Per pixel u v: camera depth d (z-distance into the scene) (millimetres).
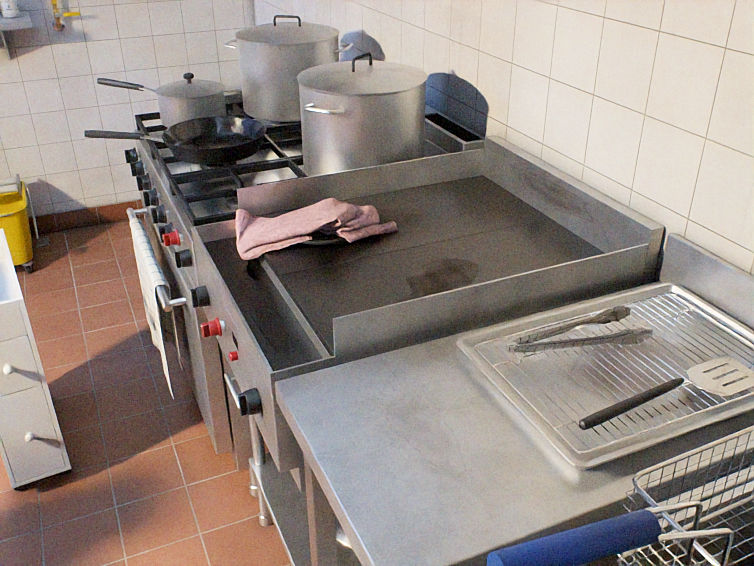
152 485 2216
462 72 1957
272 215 1689
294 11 3096
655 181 1396
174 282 2071
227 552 1999
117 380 2666
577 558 575
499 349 1183
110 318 3028
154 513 2120
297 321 1380
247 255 1531
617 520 604
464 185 1839
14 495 2183
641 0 1334
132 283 3279
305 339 1328
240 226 1613
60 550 2008
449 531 891
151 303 2231
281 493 1880
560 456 1002
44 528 2074
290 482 1913
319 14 2836
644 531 603
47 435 2105
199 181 2004
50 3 3285
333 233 1557
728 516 954
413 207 1724
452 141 1921
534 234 1597
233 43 3688
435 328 1272
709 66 1228
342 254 1519
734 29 1170
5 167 3513
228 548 2011
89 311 3076
